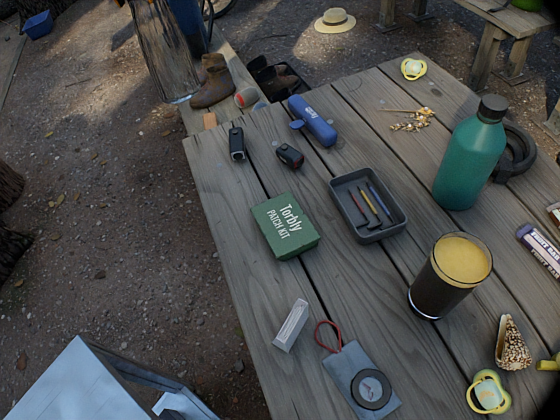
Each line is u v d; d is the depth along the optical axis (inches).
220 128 30.58
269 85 76.10
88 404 21.48
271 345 18.52
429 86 27.65
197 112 54.26
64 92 108.12
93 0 163.93
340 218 22.25
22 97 115.00
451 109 25.55
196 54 62.10
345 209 22.41
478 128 15.95
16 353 55.21
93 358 23.42
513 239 18.44
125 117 89.98
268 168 26.35
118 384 21.92
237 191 25.69
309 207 23.33
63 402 21.89
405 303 18.08
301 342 18.24
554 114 54.59
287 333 16.84
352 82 30.17
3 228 65.74
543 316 15.51
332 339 17.94
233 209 24.76
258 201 24.66
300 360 17.70
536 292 16.35
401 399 15.39
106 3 154.87
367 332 17.71
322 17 96.97
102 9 150.69
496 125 15.47
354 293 19.14
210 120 49.35
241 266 21.85
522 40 58.98
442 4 89.54
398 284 18.80
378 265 19.76
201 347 49.41
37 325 57.97
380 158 24.38
